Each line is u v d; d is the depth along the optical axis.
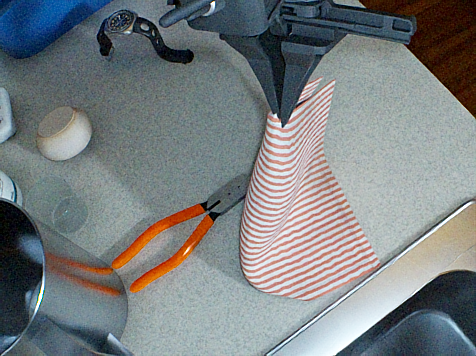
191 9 0.185
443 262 0.538
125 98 0.576
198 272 0.523
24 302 0.487
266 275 0.507
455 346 0.704
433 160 0.572
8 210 0.371
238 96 0.582
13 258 0.446
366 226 0.546
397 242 0.543
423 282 0.531
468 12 1.734
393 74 0.601
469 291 0.594
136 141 0.561
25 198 0.535
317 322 0.514
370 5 1.718
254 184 0.425
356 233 0.542
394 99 0.591
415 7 1.726
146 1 0.618
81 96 0.574
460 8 1.737
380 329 0.605
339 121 0.579
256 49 0.309
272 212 0.446
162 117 0.570
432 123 0.585
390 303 0.523
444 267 0.537
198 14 0.202
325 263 0.531
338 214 0.547
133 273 0.519
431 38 1.691
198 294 0.517
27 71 0.583
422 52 1.672
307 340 0.508
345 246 0.537
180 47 0.599
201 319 0.510
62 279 0.364
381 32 0.307
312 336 0.510
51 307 0.348
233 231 0.537
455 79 1.648
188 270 0.523
